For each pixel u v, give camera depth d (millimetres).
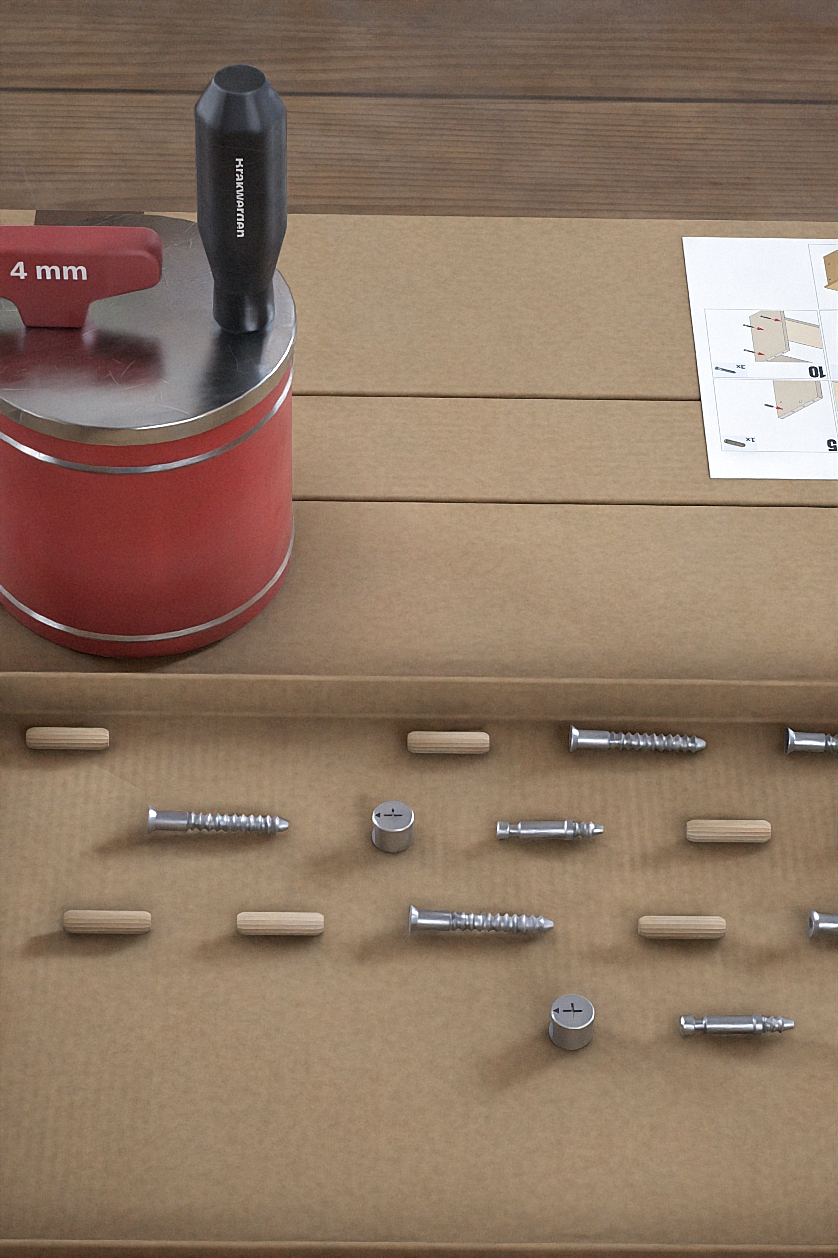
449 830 1094
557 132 1415
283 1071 1016
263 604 1168
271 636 1166
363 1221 974
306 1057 1020
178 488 1095
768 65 1458
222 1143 995
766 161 1403
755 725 1135
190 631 1146
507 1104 1009
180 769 1112
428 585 1188
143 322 1109
